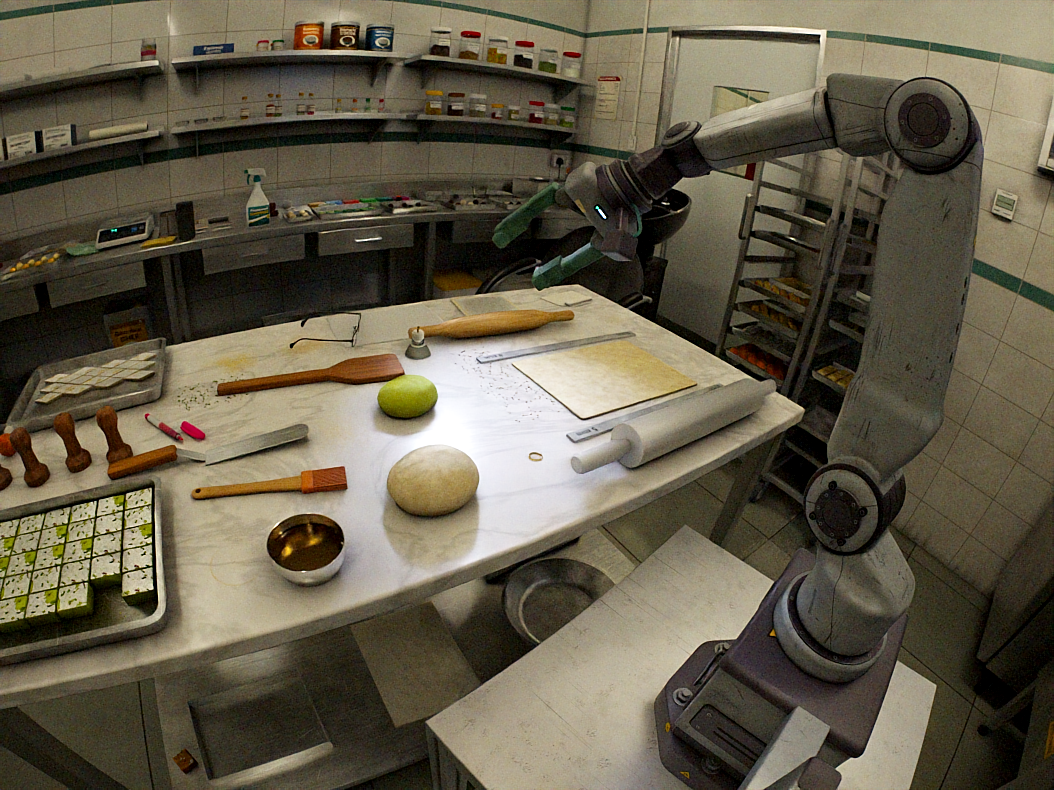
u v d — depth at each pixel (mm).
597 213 478
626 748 466
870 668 332
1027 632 863
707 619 638
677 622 634
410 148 2623
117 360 791
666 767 437
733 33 1963
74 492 456
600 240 511
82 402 664
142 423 647
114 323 1784
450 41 2381
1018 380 1232
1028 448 1217
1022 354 1203
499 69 2434
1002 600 1103
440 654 1045
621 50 2566
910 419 274
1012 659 897
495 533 556
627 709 513
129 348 810
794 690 323
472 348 977
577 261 537
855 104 258
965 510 1483
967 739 877
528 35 2585
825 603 332
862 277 1781
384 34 2014
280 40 1775
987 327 1318
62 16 1224
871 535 305
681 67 2333
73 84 1402
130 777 734
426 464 565
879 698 302
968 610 1334
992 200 1178
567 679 551
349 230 2096
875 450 304
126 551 414
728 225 2419
